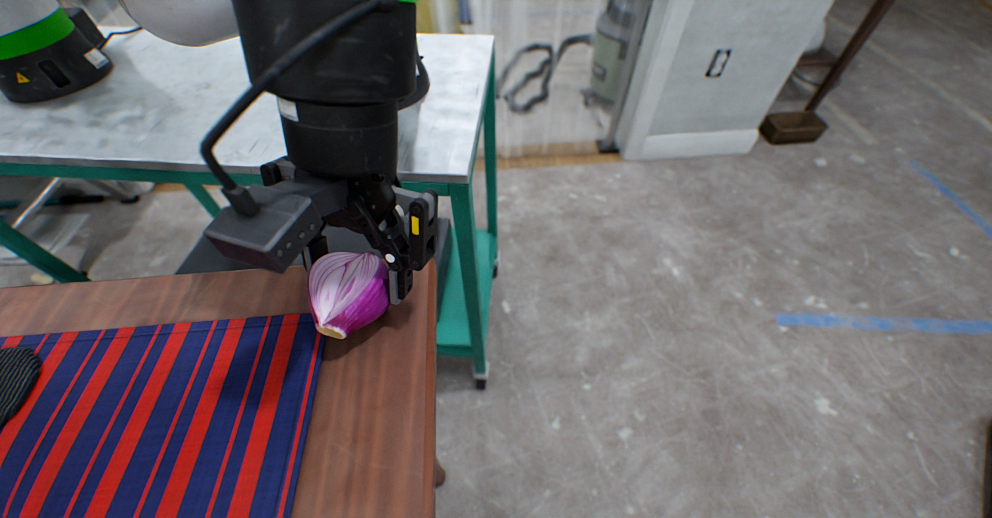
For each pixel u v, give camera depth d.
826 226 1.419
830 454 0.958
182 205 1.540
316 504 0.266
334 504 0.266
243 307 0.364
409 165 0.494
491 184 0.985
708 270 1.306
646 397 1.050
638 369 1.099
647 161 1.663
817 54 1.693
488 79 0.671
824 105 1.907
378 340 0.341
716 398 1.045
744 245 1.371
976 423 0.995
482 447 0.980
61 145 0.531
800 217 1.449
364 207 0.280
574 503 0.903
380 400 0.309
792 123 1.774
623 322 1.191
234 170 0.508
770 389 1.058
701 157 1.675
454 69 0.646
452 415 1.030
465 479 0.937
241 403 0.305
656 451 0.968
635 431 0.997
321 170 0.245
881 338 1.146
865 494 0.905
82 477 0.275
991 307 1.203
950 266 1.301
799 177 1.586
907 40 2.322
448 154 0.506
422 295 0.369
